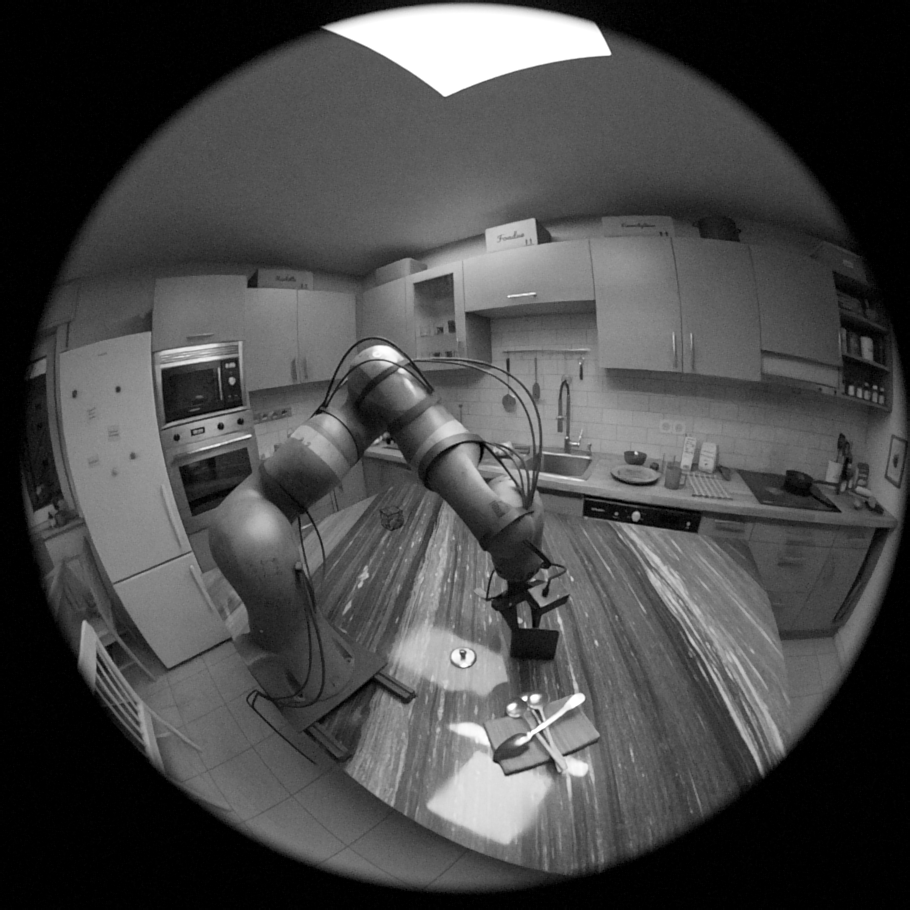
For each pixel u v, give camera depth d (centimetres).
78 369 50.2
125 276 84.1
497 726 43.2
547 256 142.6
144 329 111.0
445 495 55.6
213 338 122.4
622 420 174.2
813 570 71.2
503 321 201.4
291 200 107.2
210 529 39.4
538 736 38.1
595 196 122.9
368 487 233.8
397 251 214.6
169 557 100.9
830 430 88.4
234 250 138.9
